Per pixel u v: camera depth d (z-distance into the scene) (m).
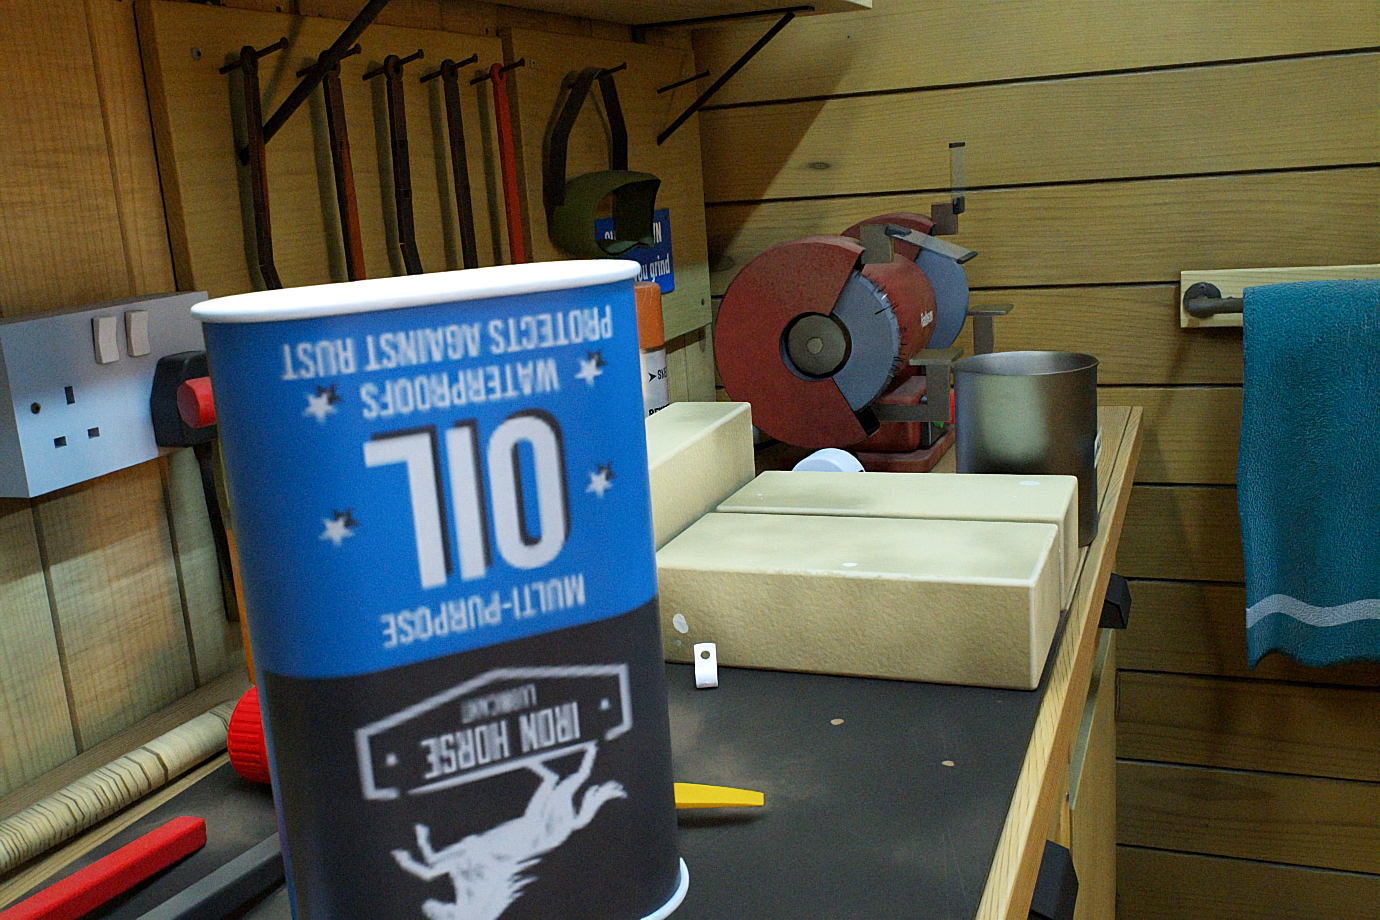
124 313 0.715
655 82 1.440
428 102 1.028
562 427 0.303
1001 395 0.941
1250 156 1.394
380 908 0.304
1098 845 1.256
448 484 0.293
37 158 0.709
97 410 0.699
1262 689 1.515
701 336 1.626
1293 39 1.355
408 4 1.031
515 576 0.304
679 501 0.861
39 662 0.715
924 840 0.577
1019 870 0.557
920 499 0.883
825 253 1.098
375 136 0.964
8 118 0.692
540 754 0.315
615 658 0.320
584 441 0.306
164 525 0.799
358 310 0.277
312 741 0.296
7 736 0.697
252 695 0.666
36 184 0.709
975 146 1.493
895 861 0.562
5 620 0.695
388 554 0.290
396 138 0.943
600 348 0.305
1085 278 1.483
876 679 0.754
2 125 0.689
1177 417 1.481
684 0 1.226
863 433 1.122
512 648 0.307
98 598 0.753
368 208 0.957
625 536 0.317
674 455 0.852
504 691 0.308
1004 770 0.635
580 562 0.311
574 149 1.261
